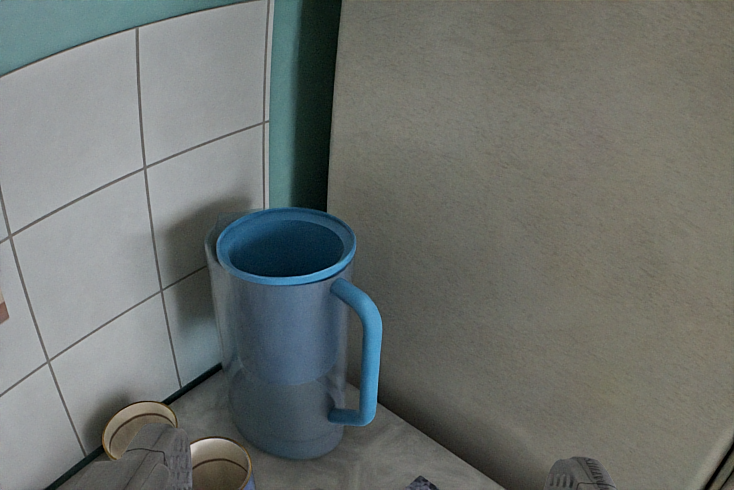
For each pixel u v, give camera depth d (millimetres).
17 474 545
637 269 478
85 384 577
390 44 473
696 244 432
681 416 535
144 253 552
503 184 506
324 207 751
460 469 705
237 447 564
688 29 327
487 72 442
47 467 581
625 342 528
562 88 416
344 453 695
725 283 435
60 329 510
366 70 506
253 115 556
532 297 562
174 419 618
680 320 481
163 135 481
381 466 692
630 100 390
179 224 570
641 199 438
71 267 482
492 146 487
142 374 646
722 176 385
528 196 499
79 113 388
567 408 616
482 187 520
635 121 399
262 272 600
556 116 435
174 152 506
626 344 529
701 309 462
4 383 477
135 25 375
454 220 562
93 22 338
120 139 443
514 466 717
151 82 429
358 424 613
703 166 389
